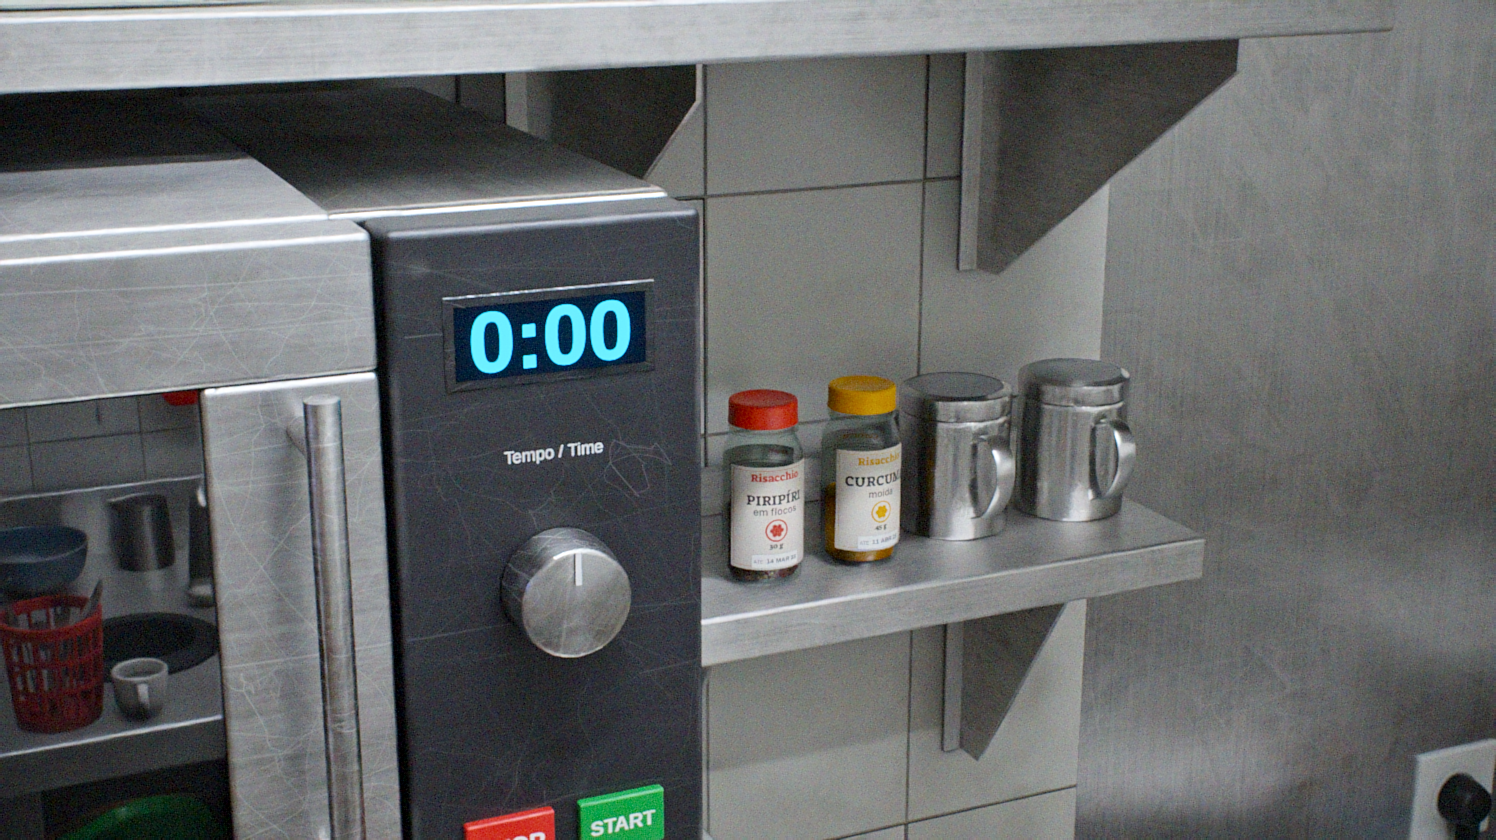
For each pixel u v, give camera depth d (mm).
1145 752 1430
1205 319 1349
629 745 737
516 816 722
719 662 1062
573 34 801
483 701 707
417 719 698
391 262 650
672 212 688
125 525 644
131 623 654
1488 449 1493
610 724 731
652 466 710
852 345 1238
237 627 661
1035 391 1195
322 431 610
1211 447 1381
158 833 677
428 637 691
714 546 1163
